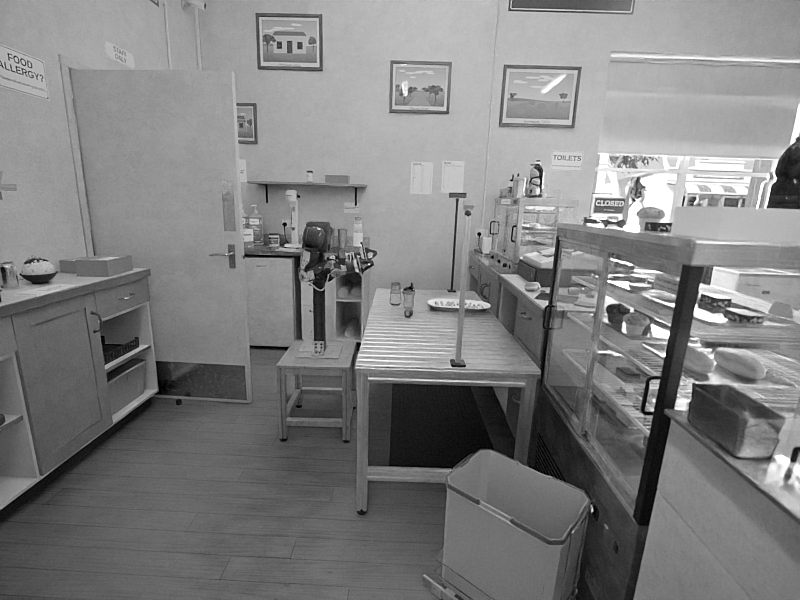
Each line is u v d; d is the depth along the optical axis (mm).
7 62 2012
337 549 1662
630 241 1171
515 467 1502
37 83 2181
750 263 912
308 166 4010
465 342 1988
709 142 3950
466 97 3826
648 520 1074
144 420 2567
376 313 2459
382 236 4149
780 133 3912
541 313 1855
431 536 1743
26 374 1745
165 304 2683
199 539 1687
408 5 3662
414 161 3972
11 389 1736
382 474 1800
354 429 2546
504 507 1560
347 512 1863
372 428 2564
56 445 1921
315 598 1452
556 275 1756
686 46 3674
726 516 795
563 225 1662
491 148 3924
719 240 944
